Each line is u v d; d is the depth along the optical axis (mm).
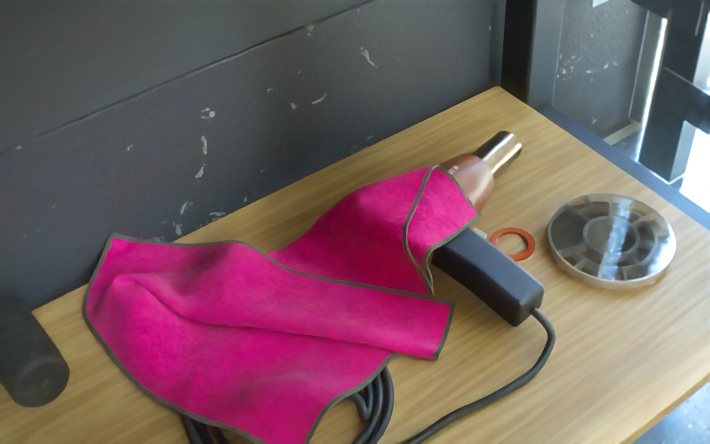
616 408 746
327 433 742
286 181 1008
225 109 896
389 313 825
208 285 837
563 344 799
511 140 940
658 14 1145
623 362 781
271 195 963
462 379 776
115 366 802
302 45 909
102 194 863
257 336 807
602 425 734
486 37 1074
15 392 736
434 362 791
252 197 990
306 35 905
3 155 772
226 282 836
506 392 756
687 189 1269
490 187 899
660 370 772
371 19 946
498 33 1083
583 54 1216
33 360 738
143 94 827
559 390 763
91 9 749
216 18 832
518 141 945
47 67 755
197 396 761
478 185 878
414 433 738
